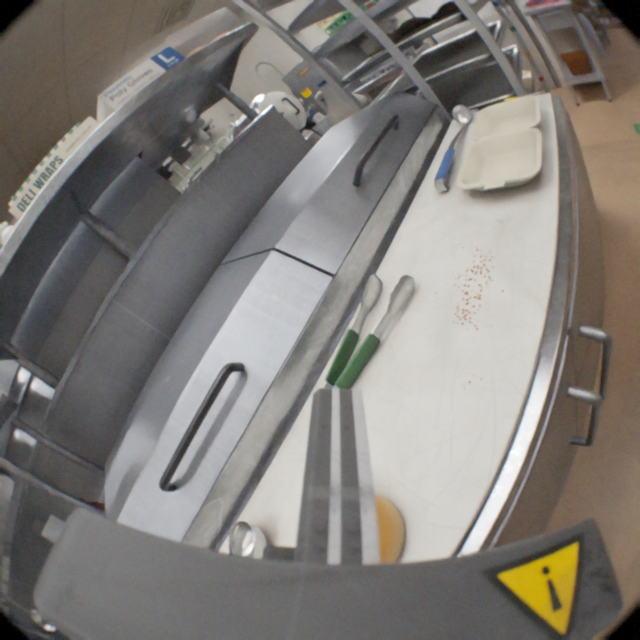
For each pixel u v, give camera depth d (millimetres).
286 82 2697
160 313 811
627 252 867
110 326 729
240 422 429
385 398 363
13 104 835
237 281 557
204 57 554
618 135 1052
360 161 512
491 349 296
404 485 278
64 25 668
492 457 233
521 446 228
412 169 593
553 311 271
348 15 1887
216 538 402
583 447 723
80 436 678
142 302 778
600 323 634
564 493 687
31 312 671
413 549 228
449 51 714
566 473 535
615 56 1159
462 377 304
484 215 407
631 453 564
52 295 712
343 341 438
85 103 1677
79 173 481
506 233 359
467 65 531
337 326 506
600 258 606
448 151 529
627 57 1009
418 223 516
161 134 842
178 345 620
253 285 496
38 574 498
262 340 467
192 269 854
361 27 589
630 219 890
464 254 398
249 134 904
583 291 336
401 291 416
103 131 464
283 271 501
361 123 667
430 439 290
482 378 286
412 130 610
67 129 1736
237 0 552
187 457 414
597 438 697
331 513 52
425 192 557
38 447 589
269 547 52
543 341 265
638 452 543
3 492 331
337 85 777
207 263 878
